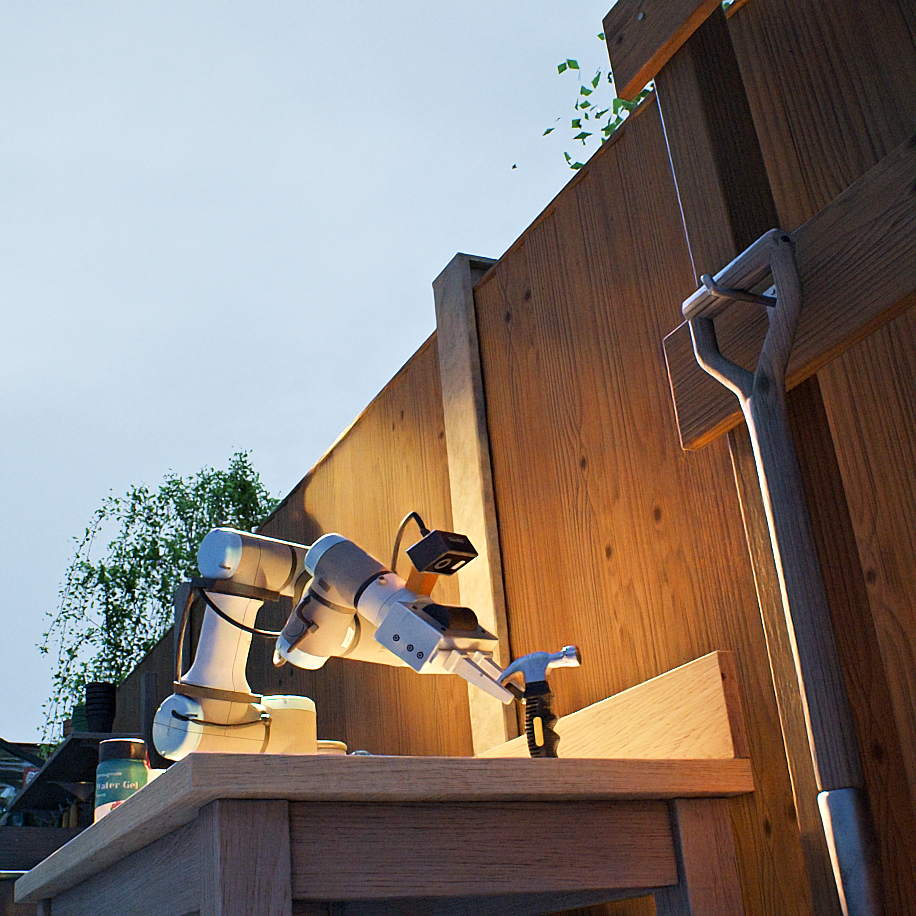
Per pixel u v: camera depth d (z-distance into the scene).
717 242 1.317
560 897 1.445
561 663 1.355
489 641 1.433
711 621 1.495
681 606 1.544
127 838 1.269
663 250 1.674
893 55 1.314
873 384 1.285
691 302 1.206
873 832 0.941
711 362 1.176
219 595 1.636
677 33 1.398
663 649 1.575
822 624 1.008
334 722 2.557
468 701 2.028
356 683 2.480
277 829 1.067
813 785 1.086
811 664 0.995
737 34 1.578
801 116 1.439
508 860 1.153
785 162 1.466
